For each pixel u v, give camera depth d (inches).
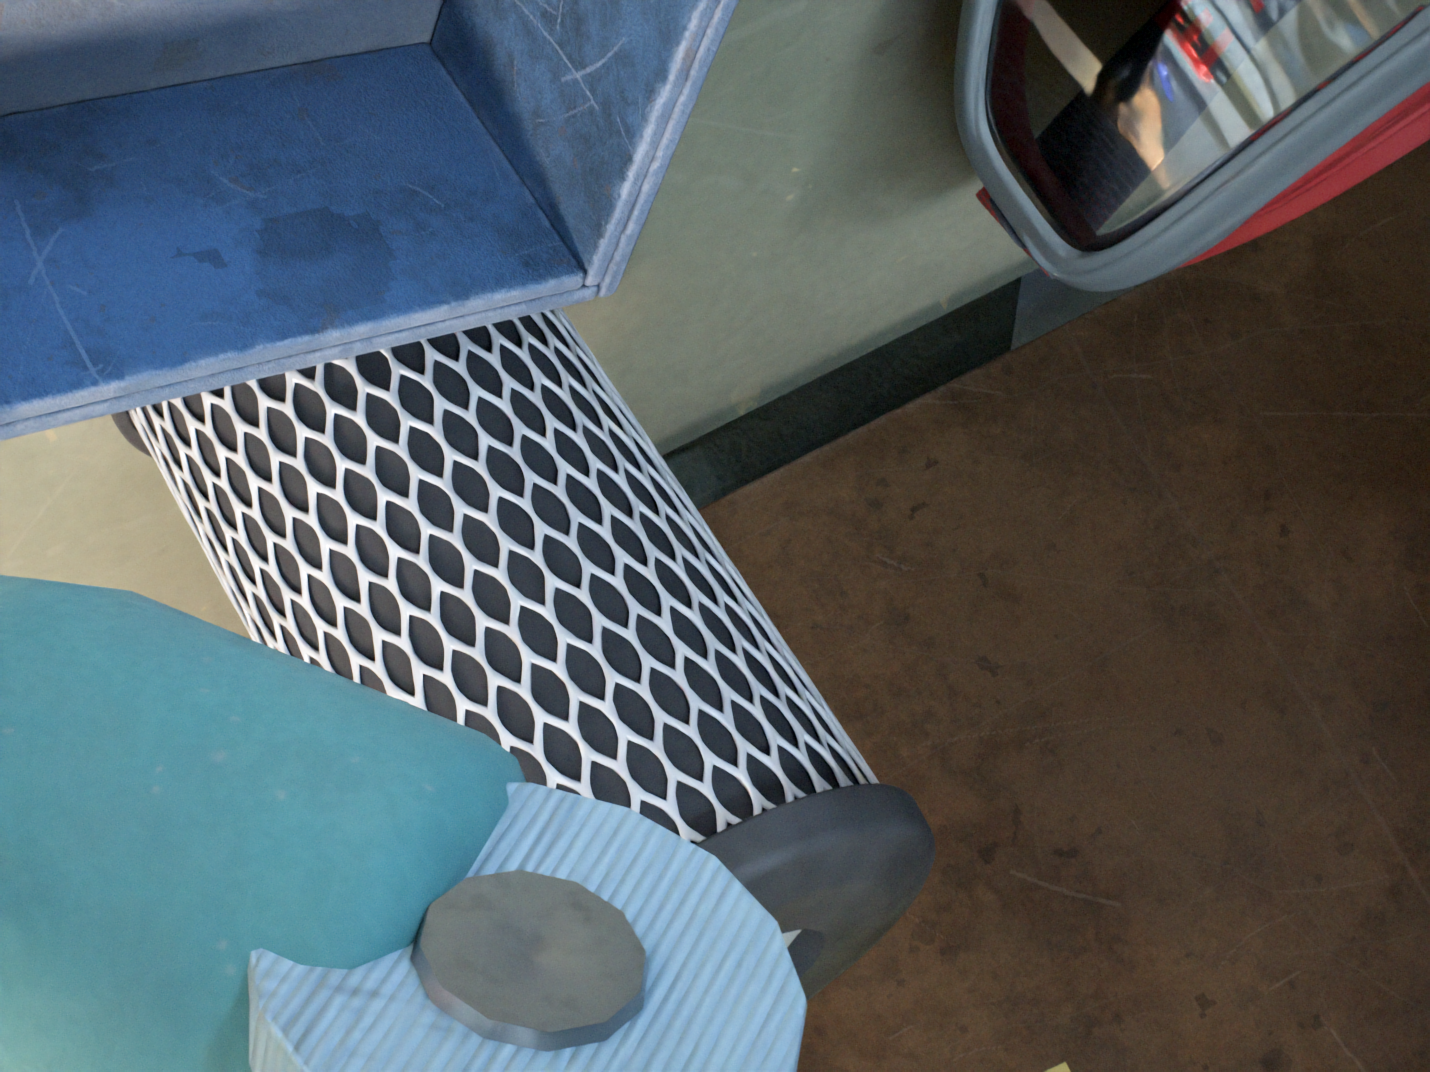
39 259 11.51
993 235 18.65
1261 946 16.55
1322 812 17.01
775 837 11.56
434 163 12.68
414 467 12.60
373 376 12.90
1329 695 17.44
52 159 11.92
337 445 12.80
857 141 16.65
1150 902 16.72
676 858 2.69
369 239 12.22
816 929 12.36
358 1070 2.35
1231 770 17.18
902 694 17.49
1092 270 14.51
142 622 2.75
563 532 12.48
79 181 11.89
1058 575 17.93
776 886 11.64
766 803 11.77
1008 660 17.61
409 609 12.35
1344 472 18.32
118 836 2.51
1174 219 14.06
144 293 11.57
